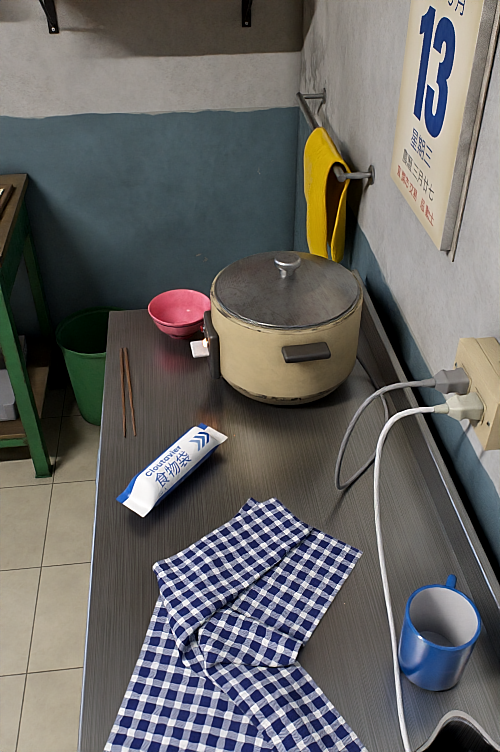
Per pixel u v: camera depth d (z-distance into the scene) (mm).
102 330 2348
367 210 1381
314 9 1726
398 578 909
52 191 2099
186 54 1903
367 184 1367
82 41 1854
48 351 2348
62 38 1844
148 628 854
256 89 1981
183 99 1975
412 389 1184
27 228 2091
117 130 2008
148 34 1862
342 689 796
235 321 1064
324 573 913
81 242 2212
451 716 561
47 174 2065
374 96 1278
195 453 1025
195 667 808
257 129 2052
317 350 1042
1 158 2021
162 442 1104
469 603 777
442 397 1046
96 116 1978
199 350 1167
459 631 811
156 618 865
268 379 1099
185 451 1017
